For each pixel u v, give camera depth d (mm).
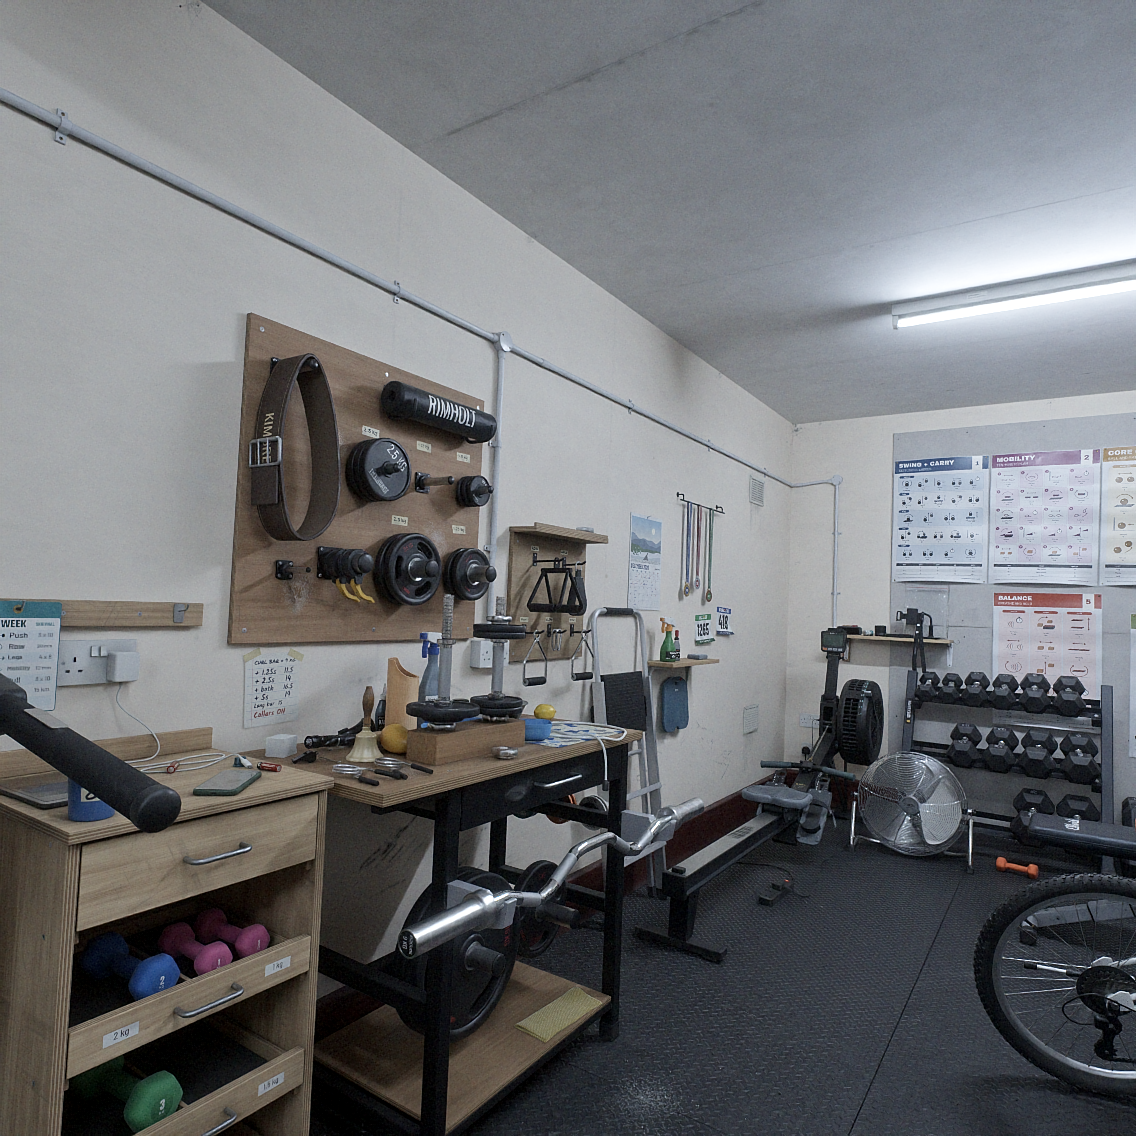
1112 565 4073
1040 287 2808
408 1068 1758
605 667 3092
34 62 1384
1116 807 4014
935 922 3037
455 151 2159
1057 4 1563
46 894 1065
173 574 1605
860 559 4829
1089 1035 2247
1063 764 3728
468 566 2260
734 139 2053
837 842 4054
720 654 4101
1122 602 4052
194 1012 1159
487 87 1885
